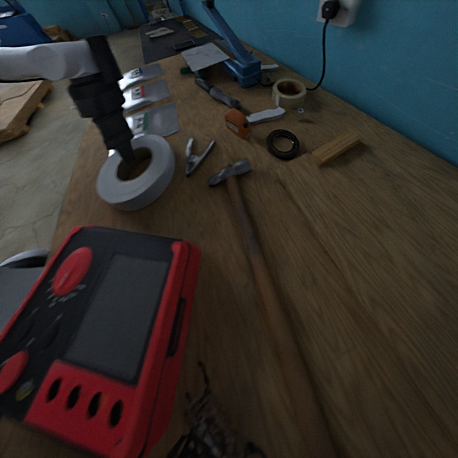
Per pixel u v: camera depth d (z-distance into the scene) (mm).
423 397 176
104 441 138
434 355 182
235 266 267
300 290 240
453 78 316
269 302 222
